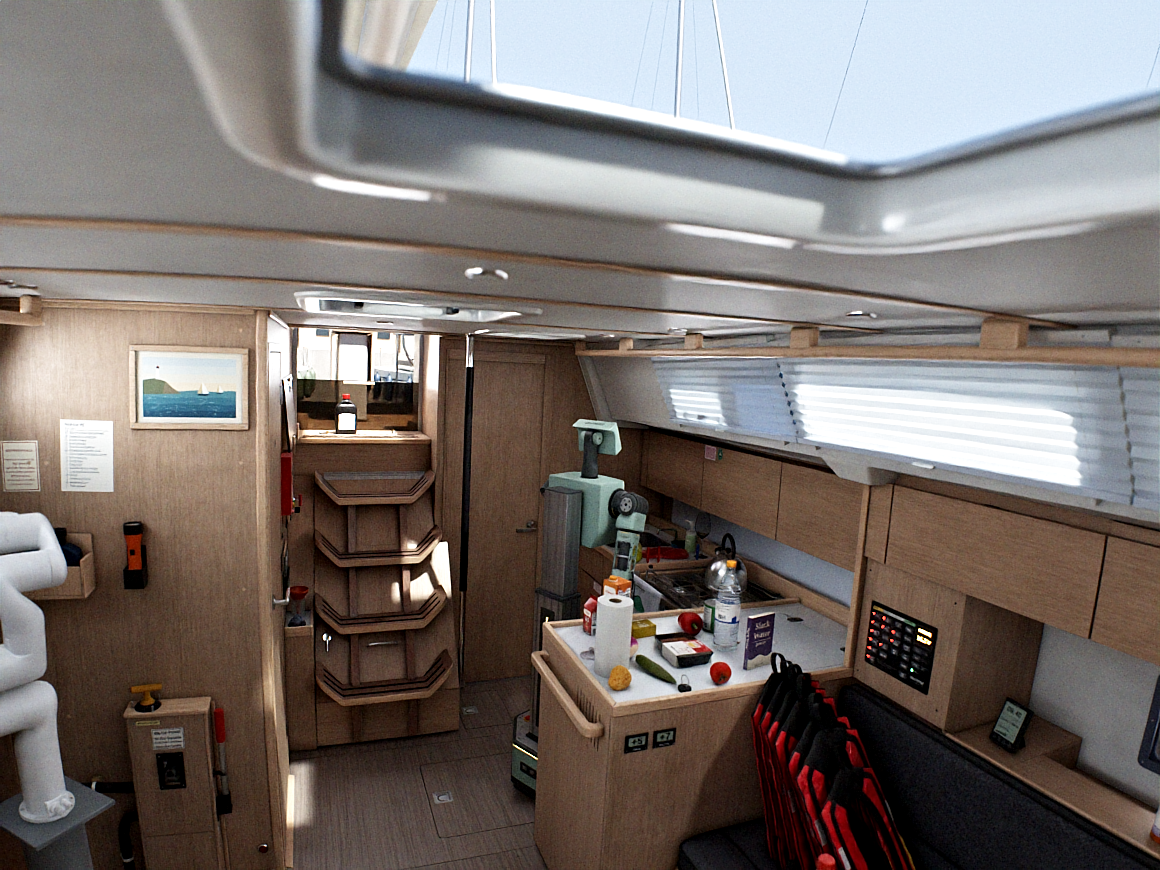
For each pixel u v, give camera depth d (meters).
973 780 1.618
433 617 3.259
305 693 3.016
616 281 1.003
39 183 0.482
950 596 1.792
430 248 0.748
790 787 1.720
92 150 0.403
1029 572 1.553
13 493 1.782
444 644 3.352
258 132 0.342
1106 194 0.389
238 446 1.994
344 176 0.430
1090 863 1.296
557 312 1.654
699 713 1.935
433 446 3.672
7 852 1.838
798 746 1.707
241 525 2.024
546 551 2.729
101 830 1.963
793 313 1.369
